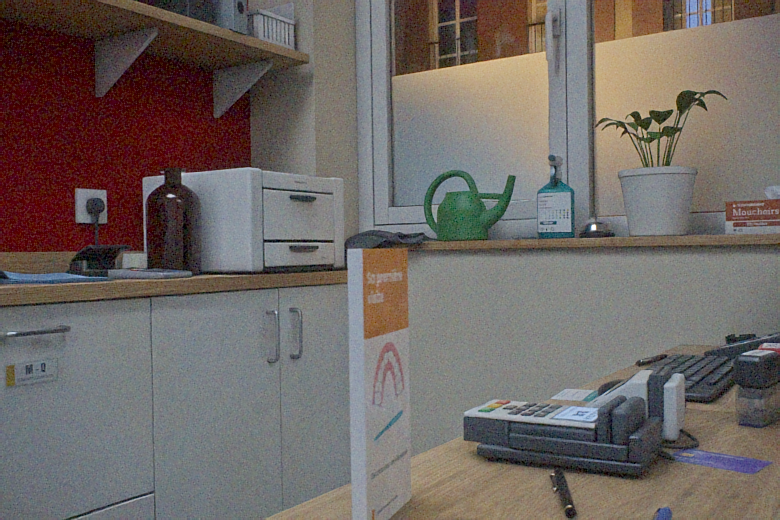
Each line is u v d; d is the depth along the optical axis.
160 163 2.109
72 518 1.397
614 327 1.782
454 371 2.015
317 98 2.263
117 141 1.997
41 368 1.342
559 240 1.832
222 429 1.688
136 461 1.503
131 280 1.545
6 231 1.754
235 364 1.721
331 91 2.317
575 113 2.030
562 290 1.849
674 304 1.708
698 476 0.717
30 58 1.803
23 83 1.789
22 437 1.314
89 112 1.930
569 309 1.841
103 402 1.444
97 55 1.935
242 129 2.364
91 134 1.934
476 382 1.981
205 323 1.650
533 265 1.889
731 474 0.721
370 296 0.583
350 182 2.392
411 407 2.090
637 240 1.732
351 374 0.574
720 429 0.899
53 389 1.361
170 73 2.139
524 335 1.906
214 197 1.850
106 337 1.450
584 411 0.787
